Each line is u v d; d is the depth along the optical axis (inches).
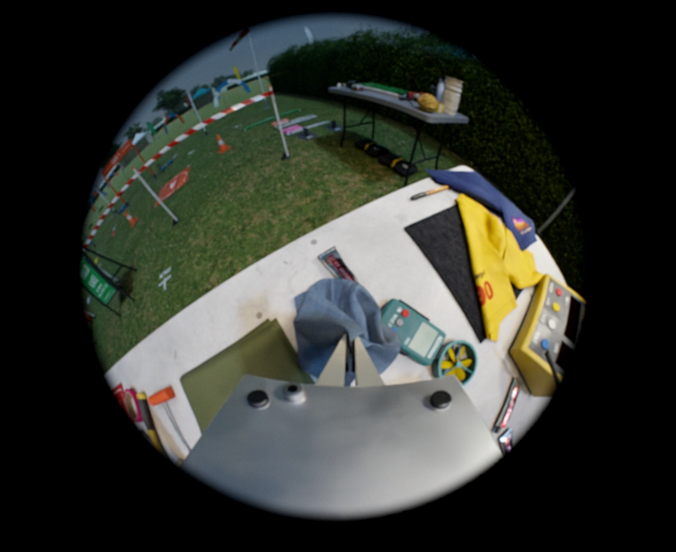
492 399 6.79
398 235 13.10
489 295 9.87
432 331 8.84
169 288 45.42
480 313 9.67
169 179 86.04
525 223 12.46
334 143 74.32
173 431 6.26
